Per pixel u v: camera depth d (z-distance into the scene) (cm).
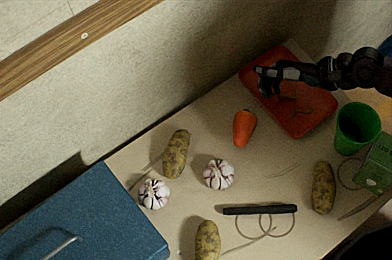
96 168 80.7
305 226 84.5
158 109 93.2
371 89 151.5
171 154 88.4
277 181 88.6
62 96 70.2
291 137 91.3
